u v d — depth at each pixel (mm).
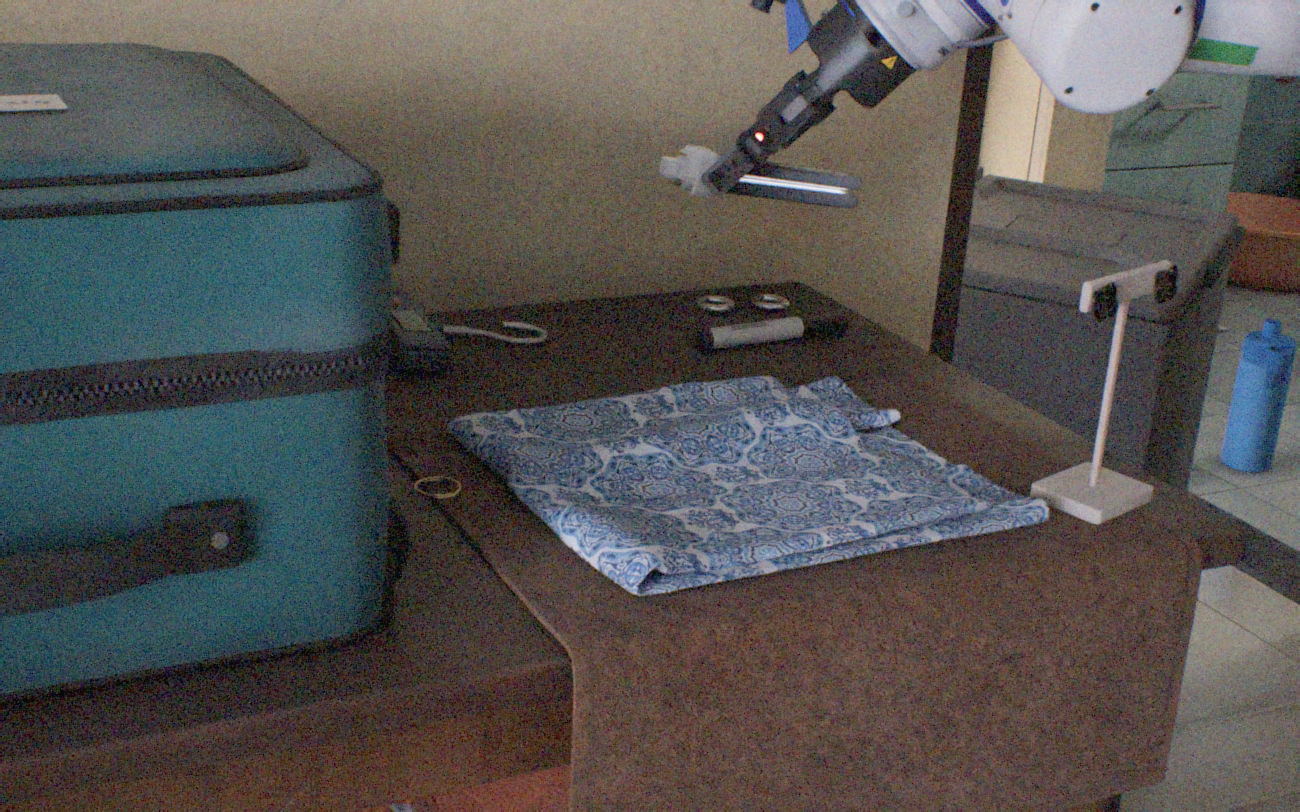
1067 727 1015
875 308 1577
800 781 934
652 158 1419
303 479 797
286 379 776
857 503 1016
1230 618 2551
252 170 765
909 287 1586
